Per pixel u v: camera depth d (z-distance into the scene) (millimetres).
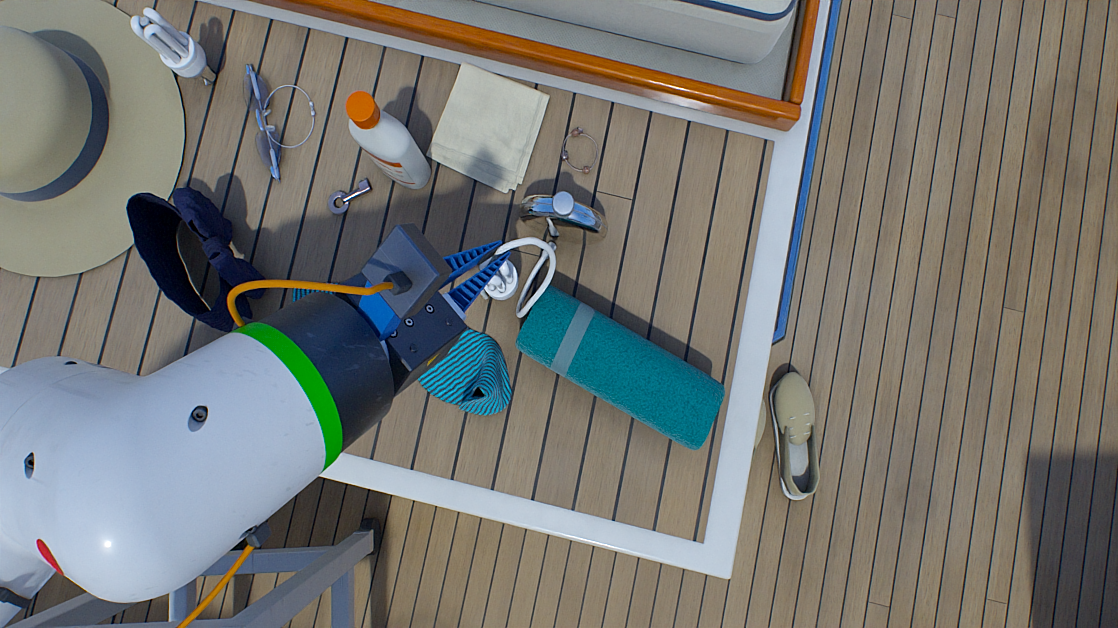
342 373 386
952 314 1360
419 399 743
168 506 296
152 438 302
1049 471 1331
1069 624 1303
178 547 301
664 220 763
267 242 759
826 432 1336
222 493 318
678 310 754
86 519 278
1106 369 1351
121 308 751
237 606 1299
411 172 708
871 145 1393
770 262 764
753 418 747
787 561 1312
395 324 428
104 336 748
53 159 697
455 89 771
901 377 1347
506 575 1307
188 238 759
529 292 755
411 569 1307
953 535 1318
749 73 780
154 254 693
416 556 1309
